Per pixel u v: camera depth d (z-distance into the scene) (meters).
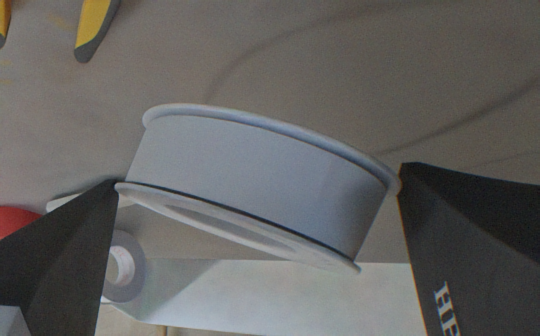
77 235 0.092
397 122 0.176
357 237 0.088
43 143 0.242
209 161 0.087
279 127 0.082
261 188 0.083
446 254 0.074
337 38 0.143
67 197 0.295
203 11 0.143
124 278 0.356
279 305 0.905
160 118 0.101
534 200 0.071
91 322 0.101
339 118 0.179
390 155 0.197
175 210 0.120
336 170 0.082
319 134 0.079
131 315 0.982
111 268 0.874
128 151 0.234
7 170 0.283
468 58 0.147
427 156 0.194
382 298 0.821
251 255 0.352
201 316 0.975
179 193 0.093
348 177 0.082
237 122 0.088
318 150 0.081
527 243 0.061
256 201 0.083
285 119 0.187
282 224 0.083
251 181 0.084
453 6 0.132
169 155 0.094
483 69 0.150
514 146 0.184
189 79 0.174
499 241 0.063
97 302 0.105
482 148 0.186
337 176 0.082
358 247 0.090
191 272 1.011
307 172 0.082
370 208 0.087
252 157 0.084
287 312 0.894
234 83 0.172
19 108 0.215
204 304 0.978
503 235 0.064
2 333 0.065
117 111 0.203
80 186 0.286
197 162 0.089
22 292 0.074
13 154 0.261
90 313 0.100
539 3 0.133
